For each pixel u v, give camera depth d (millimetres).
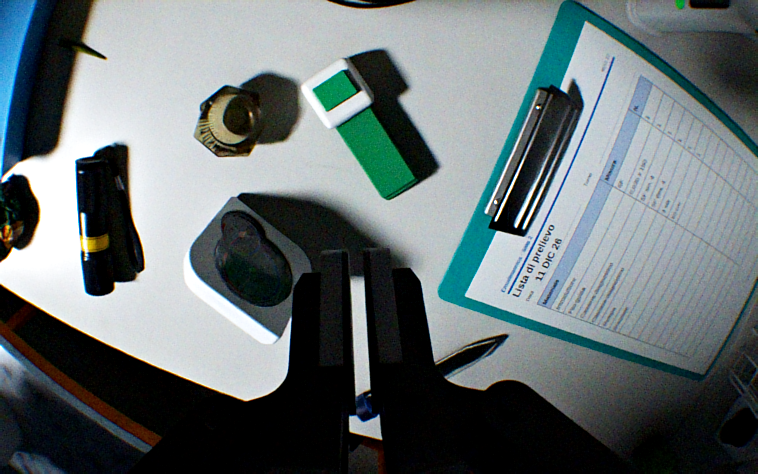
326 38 281
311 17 276
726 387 385
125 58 280
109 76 284
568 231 318
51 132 295
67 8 263
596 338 348
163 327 348
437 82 290
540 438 78
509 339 351
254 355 355
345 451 97
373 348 97
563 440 77
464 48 283
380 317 103
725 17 164
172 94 290
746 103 284
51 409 465
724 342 359
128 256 329
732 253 325
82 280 336
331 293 109
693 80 282
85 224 293
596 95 287
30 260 331
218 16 274
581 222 316
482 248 323
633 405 381
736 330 358
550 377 364
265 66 286
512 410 82
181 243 325
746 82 278
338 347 97
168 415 1506
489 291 333
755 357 374
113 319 347
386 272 114
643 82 282
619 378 368
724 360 371
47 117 291
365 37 281
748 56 270
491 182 308
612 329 346
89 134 297
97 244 301
